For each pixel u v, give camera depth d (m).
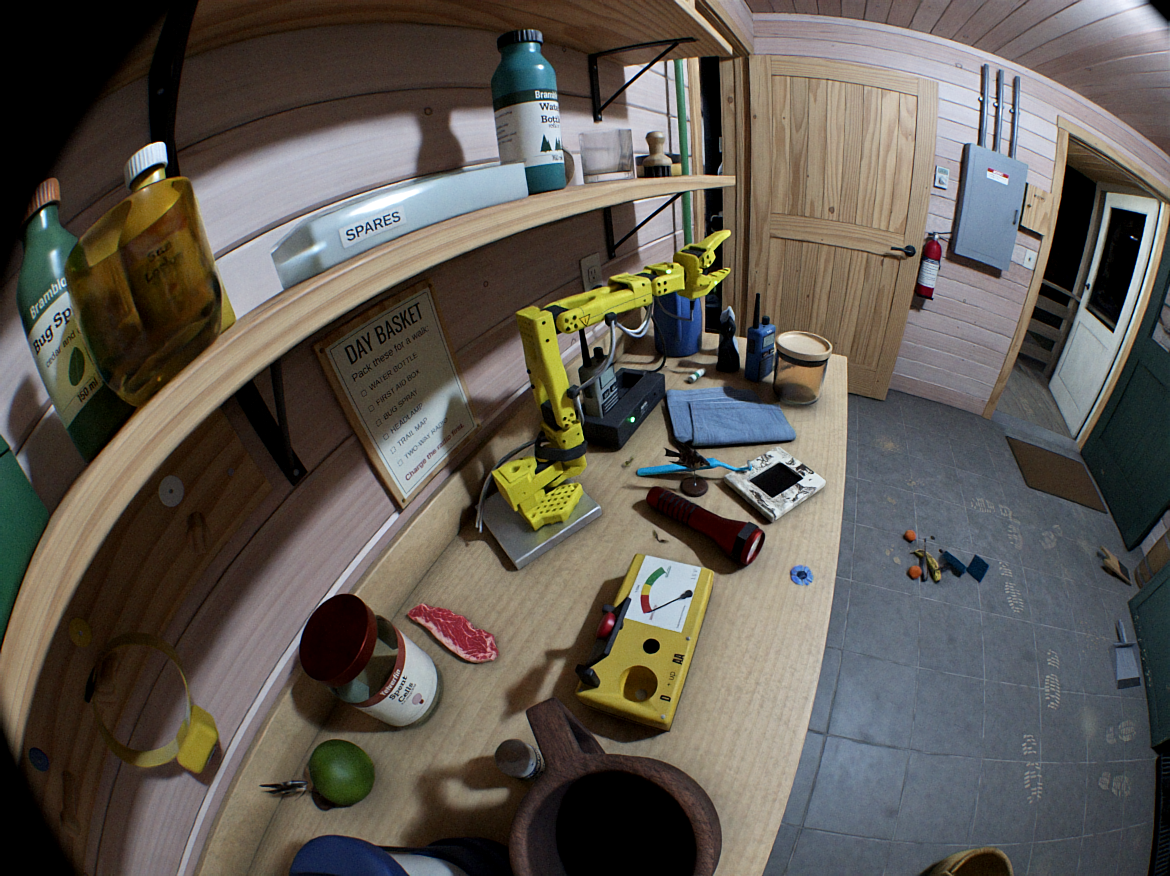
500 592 0.458
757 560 0.473
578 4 0.220
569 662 0.395
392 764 0.303
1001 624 1.183
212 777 0.164
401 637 0.323
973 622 1.216
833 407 0.694
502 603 0.448
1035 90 0.616
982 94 0.837
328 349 0.285
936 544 1.493
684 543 0.498
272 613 0.276
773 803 0.283
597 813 0.278
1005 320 1.680
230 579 0.227
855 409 2.213
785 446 0.619
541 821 0.175
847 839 0.793
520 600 0.450
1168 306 0.773
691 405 0.693
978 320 1.778
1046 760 0.764
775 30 1.046
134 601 0.114
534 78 0.241
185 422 0.075
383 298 0.334
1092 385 1.721
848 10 0.758
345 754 0.257
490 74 0.296
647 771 0.177
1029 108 0.727
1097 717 0.780
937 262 1.607
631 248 0.807
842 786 0.913
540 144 0.298
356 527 0.378
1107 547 1.312
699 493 0.550
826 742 1.019
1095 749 0.698
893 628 1.258
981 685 1.039
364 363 0.331
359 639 0.262
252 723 0.235
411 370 0.393
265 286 0.203
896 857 0.716
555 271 0.598
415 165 0.290
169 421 0.067
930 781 0.859
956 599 1.298
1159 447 1.025
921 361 2.146
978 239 1.402
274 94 0.100
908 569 1.424
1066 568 1.289
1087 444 1.771
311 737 0.300
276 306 0.101
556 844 0.203
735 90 1.296
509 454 0.531
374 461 0.377
